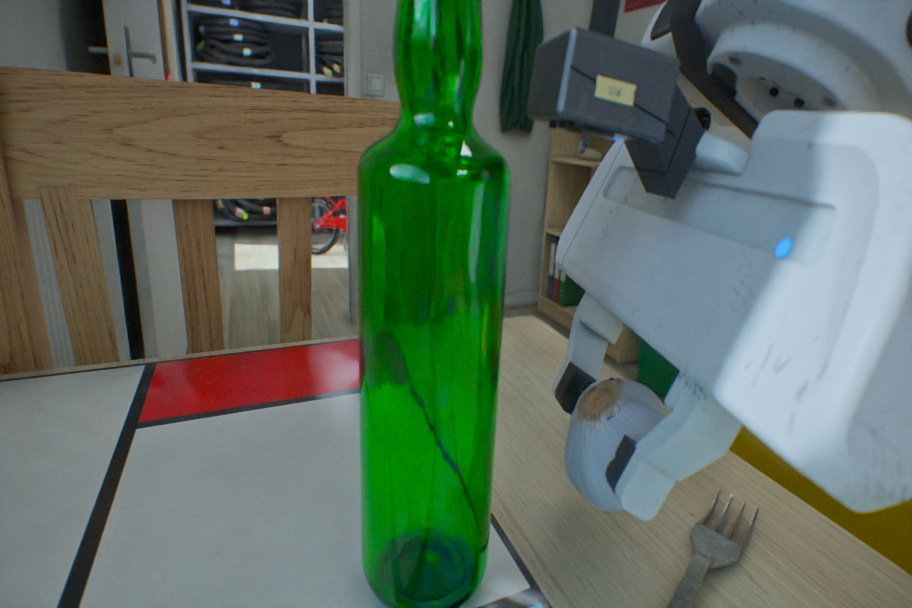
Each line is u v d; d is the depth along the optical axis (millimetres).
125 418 330
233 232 4821
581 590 229
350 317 2903
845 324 119
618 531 264
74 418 326
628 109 170
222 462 295
